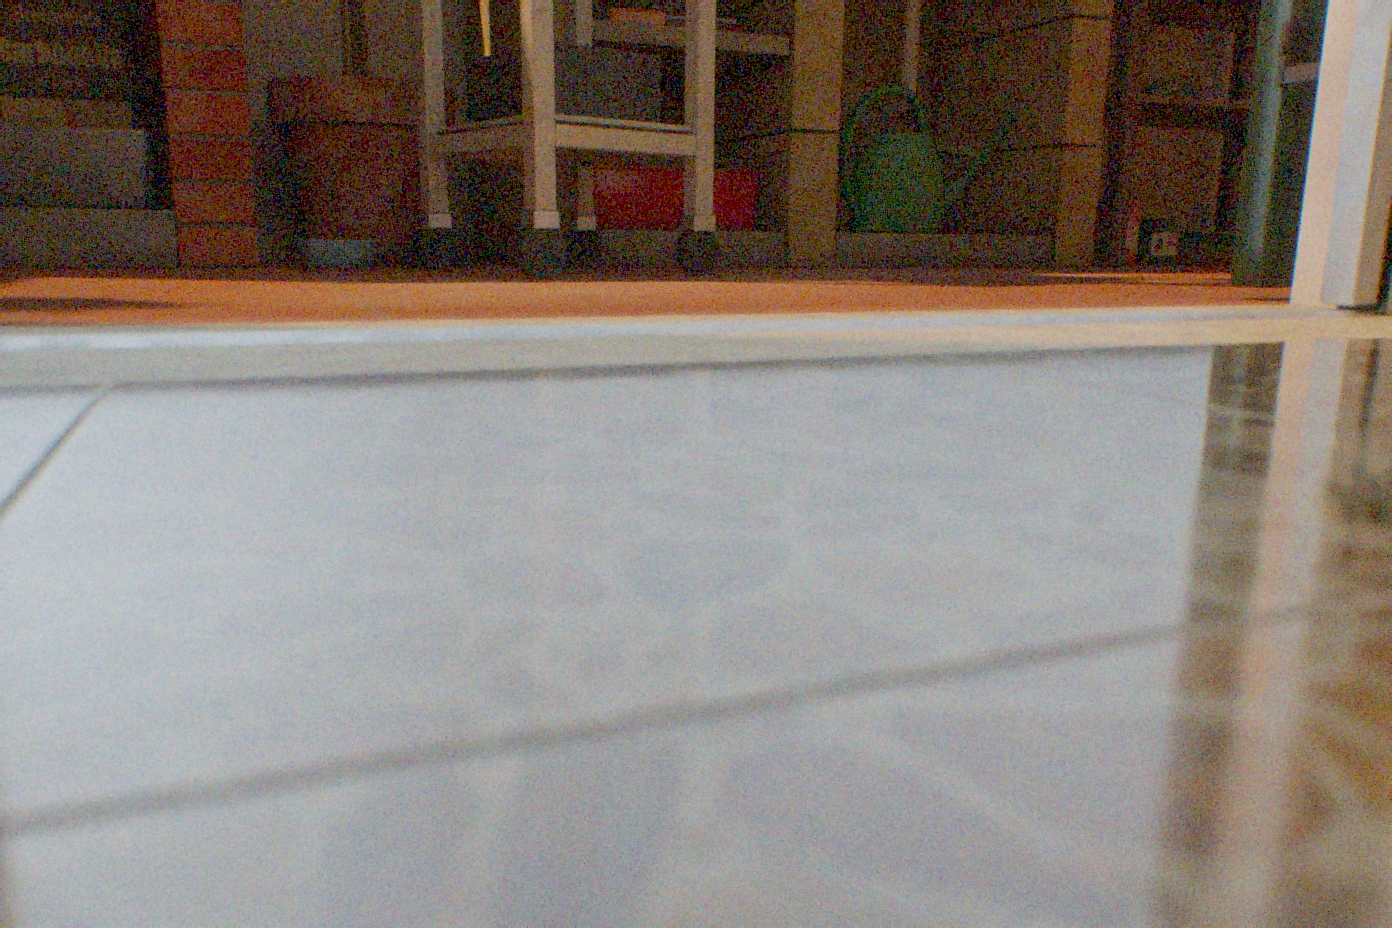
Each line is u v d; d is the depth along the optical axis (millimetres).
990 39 2536
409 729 141
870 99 2218
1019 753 136
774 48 2054
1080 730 143
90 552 215
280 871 109
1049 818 121
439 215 1715
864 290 1291
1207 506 264
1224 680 160
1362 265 942
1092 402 429
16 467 290
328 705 148
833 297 1137
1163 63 3078
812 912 104
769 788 127
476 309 898
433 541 226
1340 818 122
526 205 1471
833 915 103
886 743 139
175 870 109
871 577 206
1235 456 325
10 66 1841
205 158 1689
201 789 125
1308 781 130
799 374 505
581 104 1532
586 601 190
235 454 311
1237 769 133
